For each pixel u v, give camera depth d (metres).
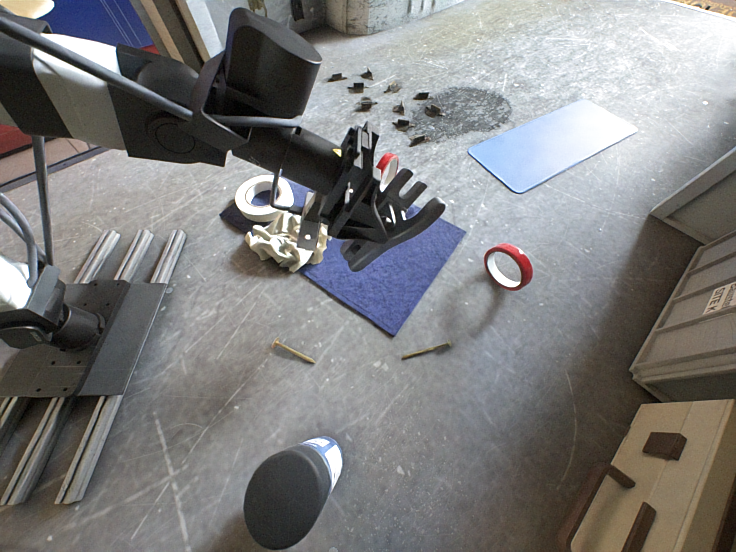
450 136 0.786
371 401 0.442
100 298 0.483
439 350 0.484
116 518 0.366
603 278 0.563
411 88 0.910
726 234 0.581
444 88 0.914
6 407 0.413
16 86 0.173
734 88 0.946
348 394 0.446
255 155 0.266
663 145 0.783
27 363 0.437
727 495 0.287
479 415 0.435
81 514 0.368
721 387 0.364
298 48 0.218
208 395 0.442
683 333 0.436
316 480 0.222
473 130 0.802
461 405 0.441
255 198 0.649
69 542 0.354
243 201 0.610
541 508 0.379
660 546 0.279
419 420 0.430
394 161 0.632
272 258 0.573
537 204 0.661
